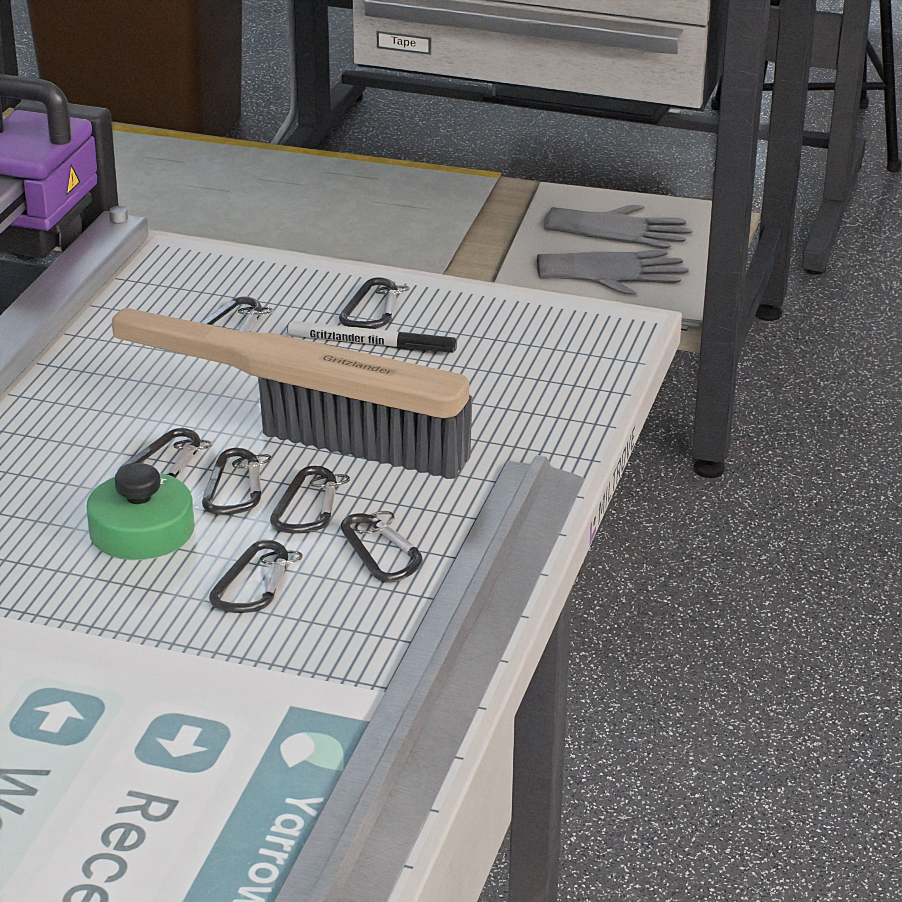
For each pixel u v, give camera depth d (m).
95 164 1.883
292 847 1.250
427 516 1.535
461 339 1.748
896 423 3.326
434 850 1.249
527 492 1.535
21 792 1.288
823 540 3.061
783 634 2.878
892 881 2.485
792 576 2.988
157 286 1.821
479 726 1.343
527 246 3.363
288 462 1.594
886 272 3.742
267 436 1.622
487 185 3.551
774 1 3.929
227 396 1.672
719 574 2.991
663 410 3.354
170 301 1.799
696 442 3.166
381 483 1.571
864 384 3.423
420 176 3.579
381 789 1.273
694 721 2.726
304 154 3.649
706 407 3.129
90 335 1.751
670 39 2.808
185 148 3.667
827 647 2.854
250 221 3.437
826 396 3.392
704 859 2.515
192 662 1.394
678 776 2.638
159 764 1.310
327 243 3.375
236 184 3.550
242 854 1.245
